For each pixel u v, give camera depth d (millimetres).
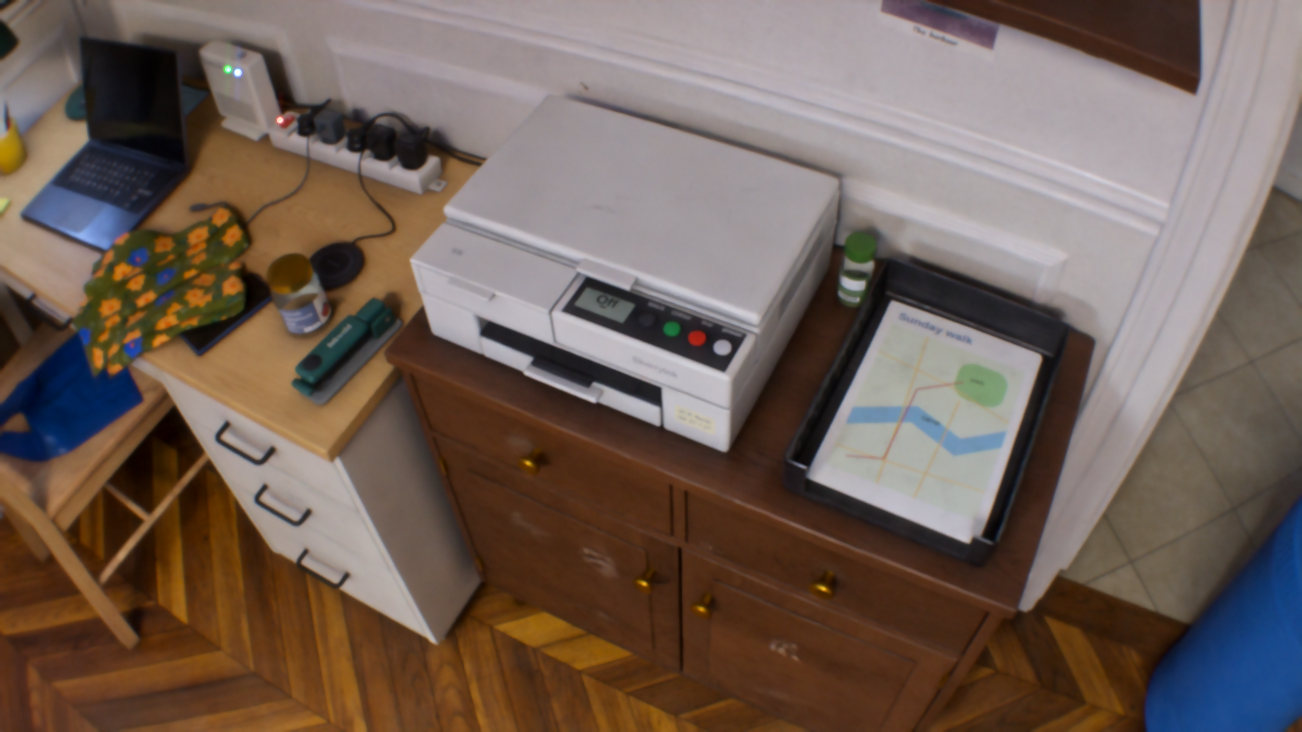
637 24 1298
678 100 1364
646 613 1538
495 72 1494
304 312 1347
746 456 1172
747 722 1755
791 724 1746
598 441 1194
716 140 1379
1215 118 942
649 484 1229
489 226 1198
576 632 1885
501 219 1197
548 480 1359
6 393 1726
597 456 1241
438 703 1799
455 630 1894
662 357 1089
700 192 1211
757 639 1413
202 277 1474
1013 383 1204
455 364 1277
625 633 1650
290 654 1864
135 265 1469
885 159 1265
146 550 2016
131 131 1656
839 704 1456
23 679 1794
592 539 1426
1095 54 761
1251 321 2286
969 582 1052
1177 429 2095
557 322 1138
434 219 1530
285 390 1332
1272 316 2293
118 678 1817
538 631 1889
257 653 1865
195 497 2102
